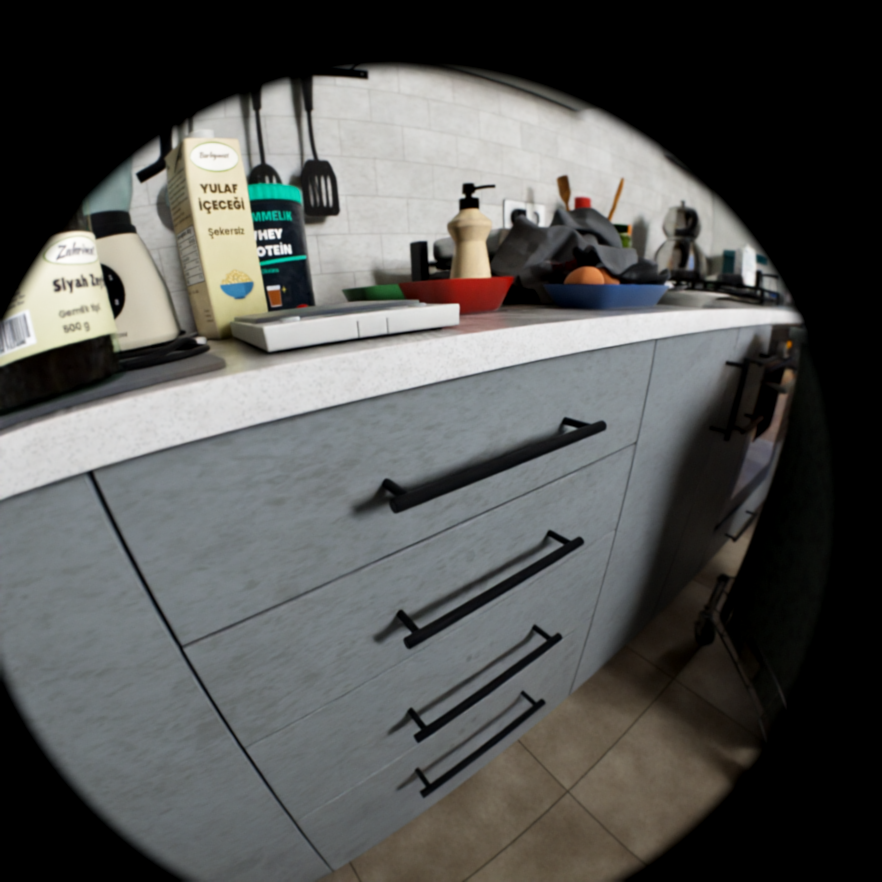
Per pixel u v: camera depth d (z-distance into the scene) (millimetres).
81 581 211
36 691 213
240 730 329
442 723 449
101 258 375
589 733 849
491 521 408
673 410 563
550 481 450
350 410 268
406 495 278
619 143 1030
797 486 664
